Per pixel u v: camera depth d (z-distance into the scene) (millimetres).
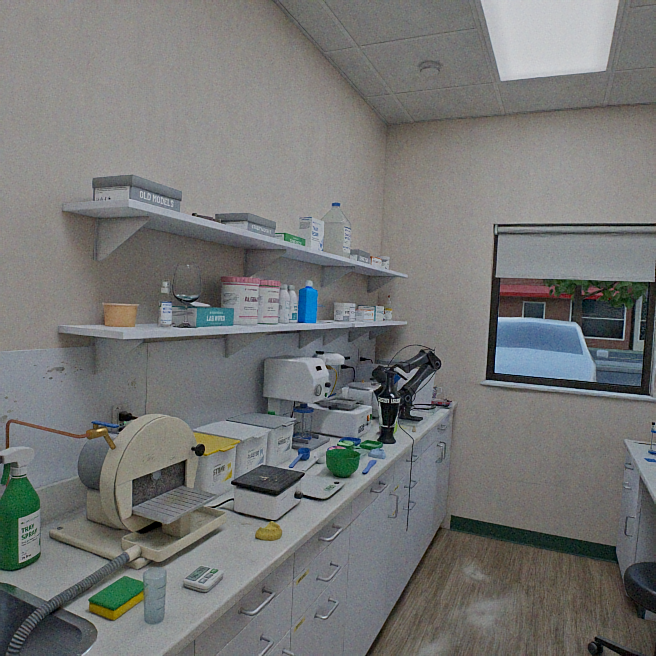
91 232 1400
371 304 3565
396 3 2135
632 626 2400
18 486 1075
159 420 1240
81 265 1377
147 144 1567
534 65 2587
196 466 1383
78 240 1363
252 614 1106
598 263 3146
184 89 1700
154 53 1562
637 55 2407
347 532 1719
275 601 1273
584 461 3138
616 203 3043
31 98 1204
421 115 3412
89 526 1254
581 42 2323
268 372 2186
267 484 1421
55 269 1304
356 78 2899
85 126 1354
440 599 2614
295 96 2399
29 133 1208
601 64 2515
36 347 1268
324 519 1453
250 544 1263
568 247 3218
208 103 1821
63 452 1349
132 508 1182
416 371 3073
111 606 919
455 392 3466
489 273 3362
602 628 2384
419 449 2610
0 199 1155
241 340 1971
